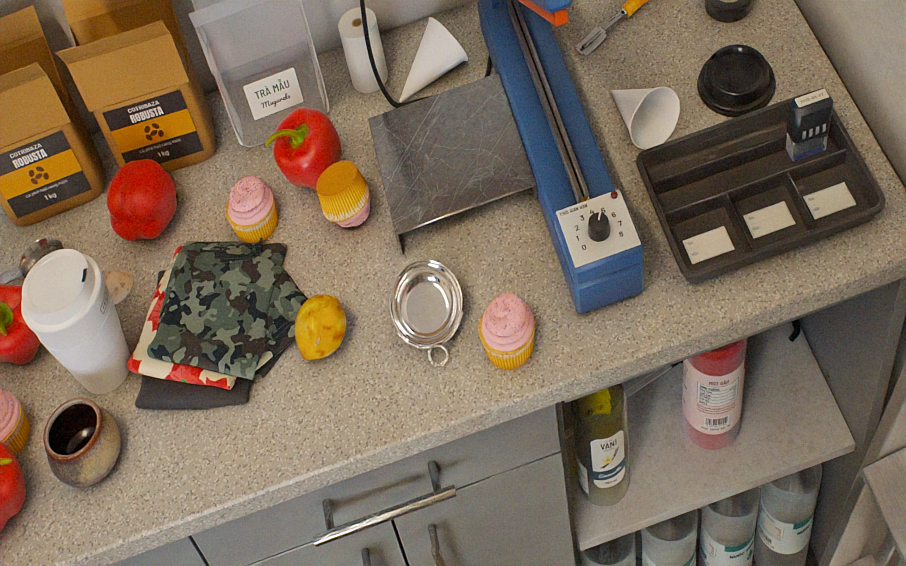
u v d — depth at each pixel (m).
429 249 1.294
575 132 1.286
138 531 1.156
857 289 1.196
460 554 1.415
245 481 1.168
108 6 1.325
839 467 1.617
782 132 1.300
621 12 1.441
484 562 1.446
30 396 1.273
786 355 1.613
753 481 1.520
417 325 1.232
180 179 1.420
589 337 1.195
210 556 1.269
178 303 1.275
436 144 1.332
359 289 1.280
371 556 1.362
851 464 1.565
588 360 1.180
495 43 1.386
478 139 1.325
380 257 1.300
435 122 1.351
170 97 1.348
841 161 1.256
